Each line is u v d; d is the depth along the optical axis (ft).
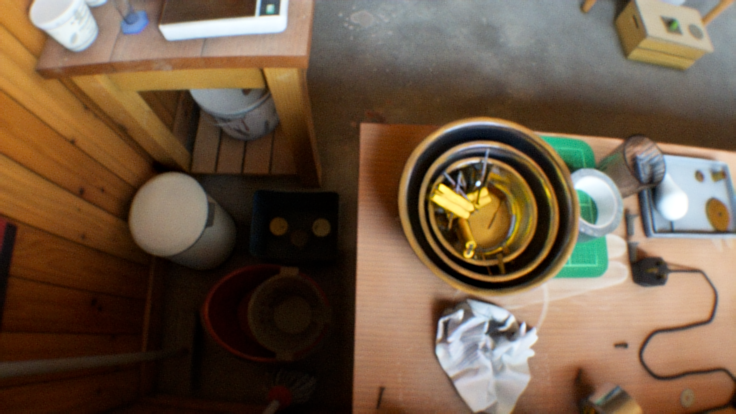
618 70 5.754
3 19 1.988
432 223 1.877
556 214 1.803
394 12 5.893
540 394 1.817
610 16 6.095
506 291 1.636
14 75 2.164
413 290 1.955
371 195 2.088
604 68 5.748
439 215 2.024
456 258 1.959
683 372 1.838
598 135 5.393
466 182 2.077
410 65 5.614
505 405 1.743
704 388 1.810
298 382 3.941
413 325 1.908
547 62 5.722
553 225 1.792
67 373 2.775
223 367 4.418
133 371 3.875
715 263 2.019
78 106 2.937
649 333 1.903
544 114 5.455
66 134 2.813
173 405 3.915
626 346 1.855
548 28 5.923
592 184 2.017
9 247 2.134
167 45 2.379
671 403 1.791
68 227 2.894
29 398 2.301
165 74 2.829
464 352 1.851
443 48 5.720
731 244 2.056
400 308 1.930
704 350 1.872
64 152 2.804
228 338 3.923
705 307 1.943
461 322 1.784
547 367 1.856
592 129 5.417
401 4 5.946
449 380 1.836
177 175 3.796
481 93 5.516
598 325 1.916
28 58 2.274
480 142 1.907
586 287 1.973
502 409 1.737
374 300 1.938
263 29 2.365
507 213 2.037
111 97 2.952
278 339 3.836
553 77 5.646
